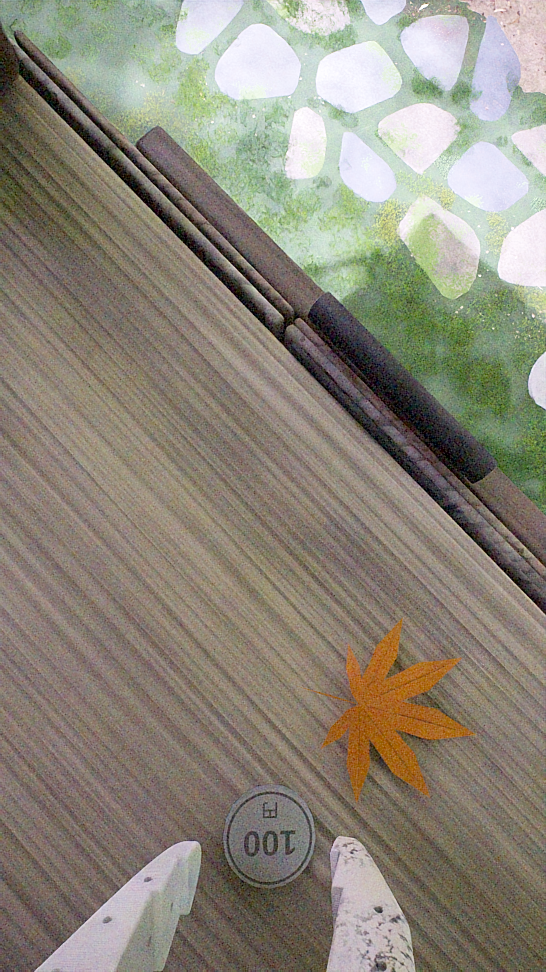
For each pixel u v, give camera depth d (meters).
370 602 0.111
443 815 0.106
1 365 0.113
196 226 0.123
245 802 0.102
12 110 0.122
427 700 0.109
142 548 0.109
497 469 0.119
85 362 0.114
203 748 0.105
